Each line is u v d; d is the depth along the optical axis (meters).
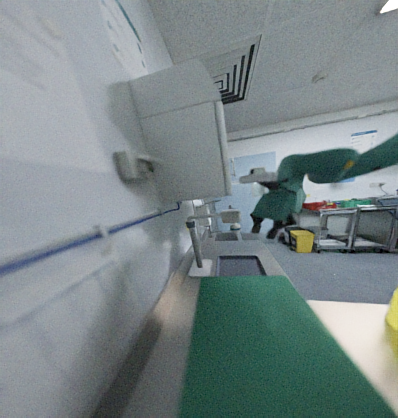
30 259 0.145
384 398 0.143
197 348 0.208
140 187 0.366
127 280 0.280
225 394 0.158
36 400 0.142
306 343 0.199
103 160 0.259
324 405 0.142
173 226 0.546
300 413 0.139
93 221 0.227
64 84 0.209
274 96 1.298
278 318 0.241
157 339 0.329
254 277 0.359
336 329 0.309
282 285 0.320
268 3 0.635
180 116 0.377
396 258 1.549
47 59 0.191
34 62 0.177
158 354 0.297
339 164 0.258
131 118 0.367
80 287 0.194
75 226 0.200
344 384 0.156
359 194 1.970
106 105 0.287
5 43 0.153
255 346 0.202
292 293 0.293
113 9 0.350
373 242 1.760
